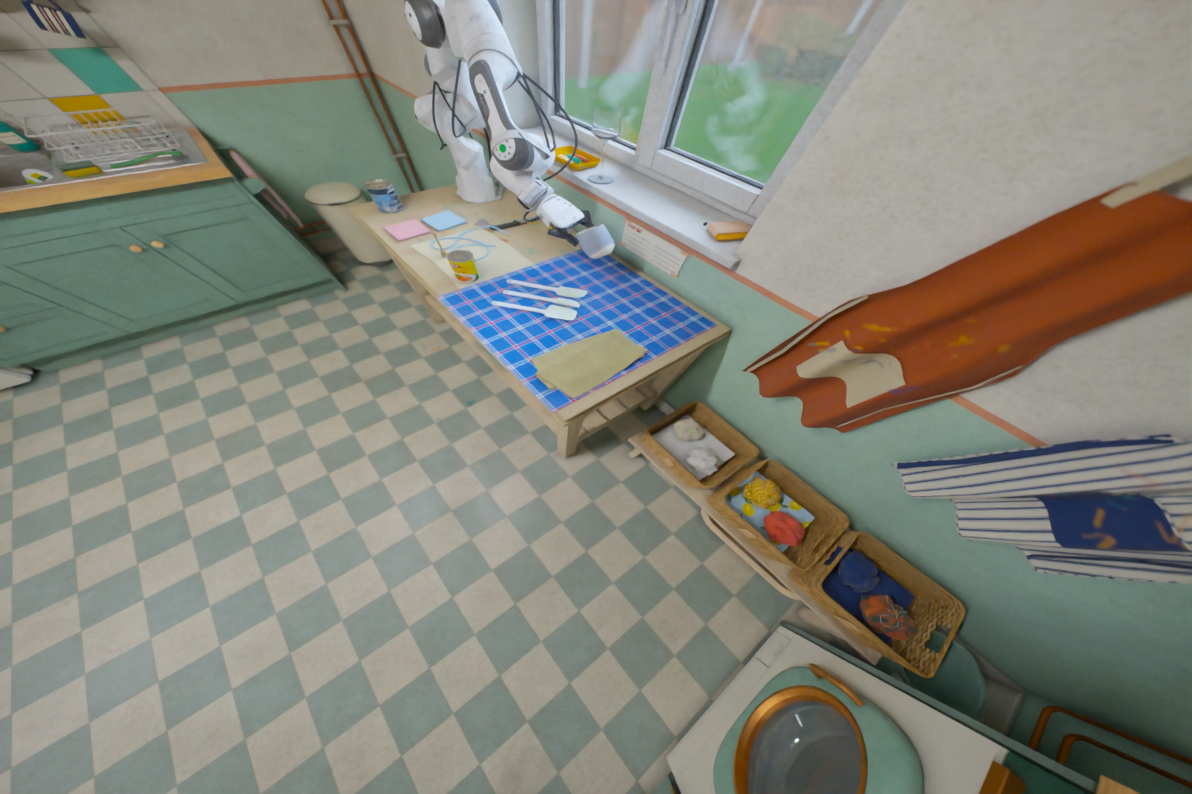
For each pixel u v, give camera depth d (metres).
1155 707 0.762
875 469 0.925
